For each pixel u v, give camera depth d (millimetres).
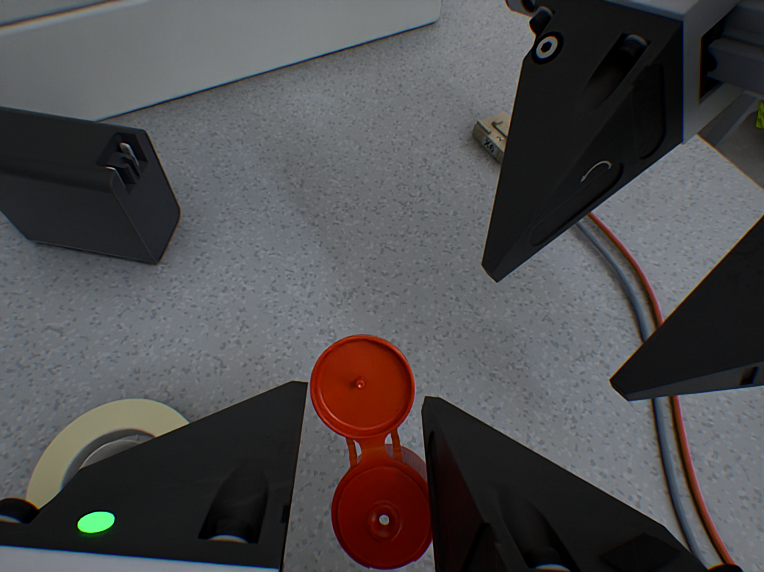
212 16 256
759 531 180
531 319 221
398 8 308
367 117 283
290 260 231
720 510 183
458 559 84
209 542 62
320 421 194
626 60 110
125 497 69
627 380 96
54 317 211
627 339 218
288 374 203
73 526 62
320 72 302
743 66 109
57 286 219
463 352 211
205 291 221
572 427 197
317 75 300
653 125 120
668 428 198
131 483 72
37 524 61
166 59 261
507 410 199
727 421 201
